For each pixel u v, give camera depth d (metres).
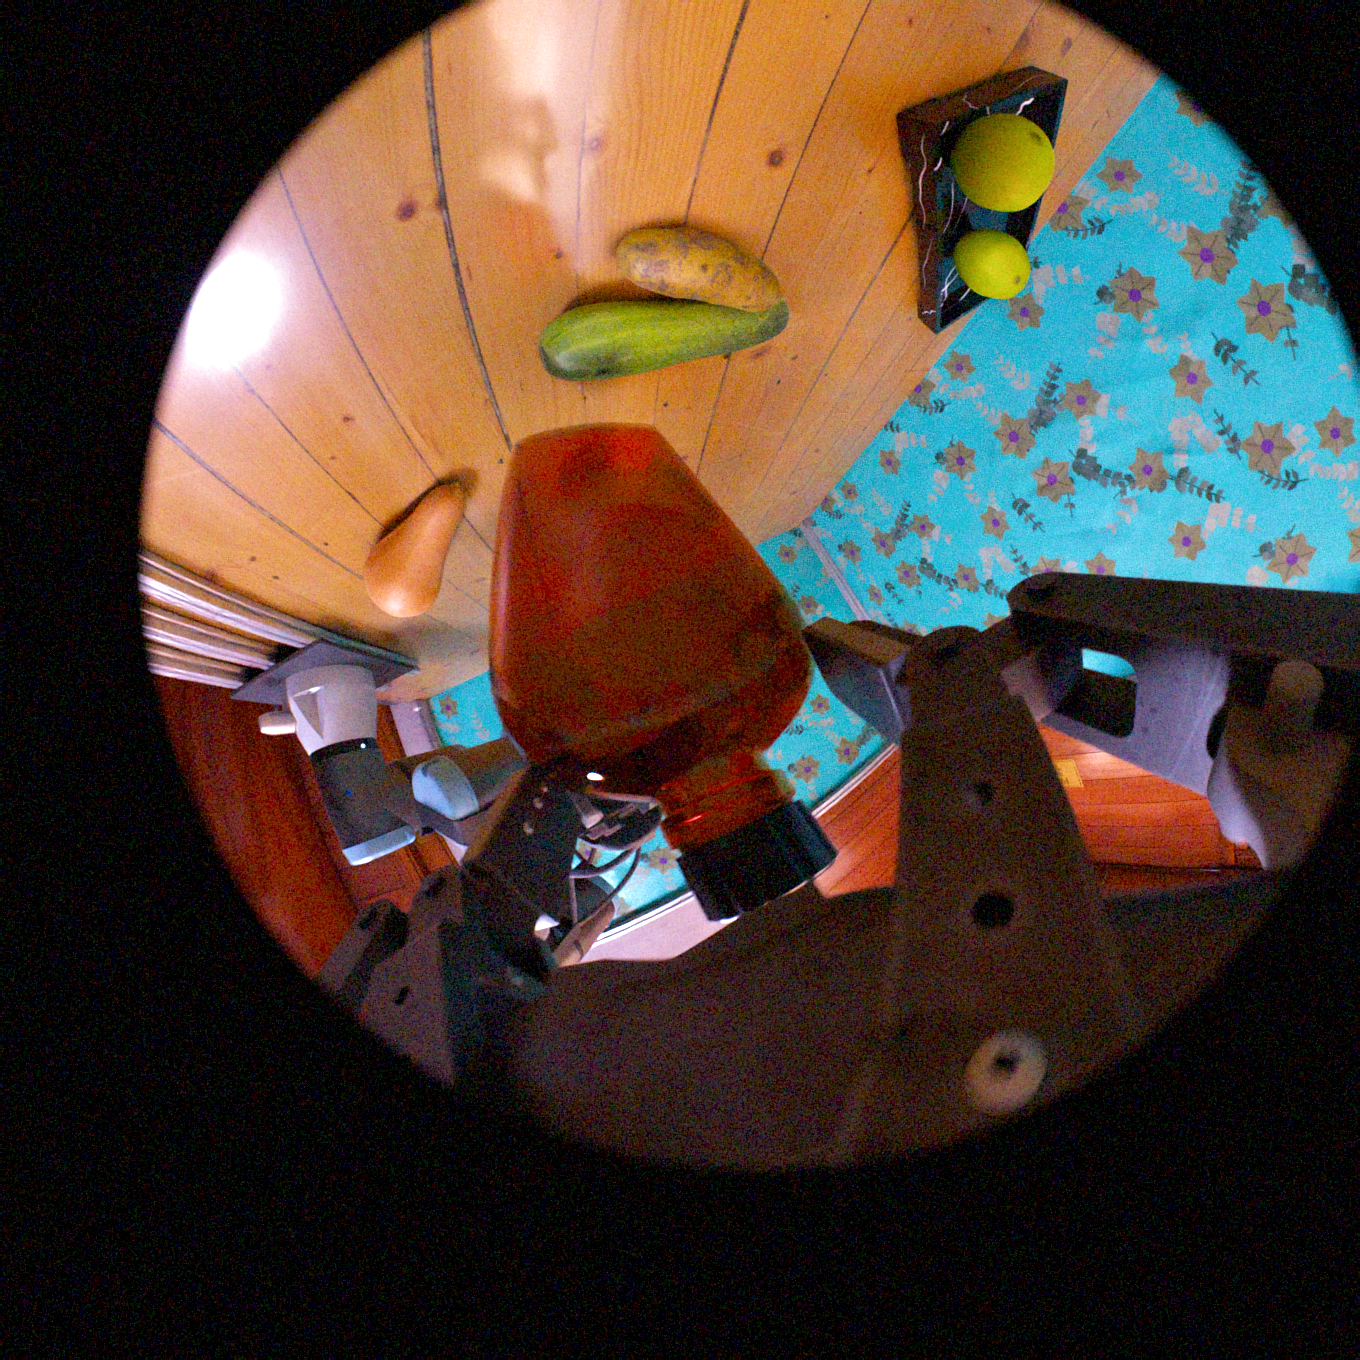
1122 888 0.320
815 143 0.113
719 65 0.059
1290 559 0.112
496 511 0.254
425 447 0.157
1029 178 0.092
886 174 0.144
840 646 0.066
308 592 0.141
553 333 0.134
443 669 0.425
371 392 0.103
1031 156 0.080
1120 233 0.159
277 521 0.091
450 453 0.176
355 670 0.214
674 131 0.086
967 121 0.087
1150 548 0.280
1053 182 0.160
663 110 0.074
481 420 0.175
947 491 0.539
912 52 0.058
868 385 0.427
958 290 0.279
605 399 0.232
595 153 0.081
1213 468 0.183
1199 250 0.099
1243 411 0.132
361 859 0.117
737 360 0.272
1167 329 0.173
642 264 0.128
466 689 0.519
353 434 0.109
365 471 0.131
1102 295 0.218
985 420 0.431
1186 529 0.230
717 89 0.071
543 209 0.093
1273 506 0.124
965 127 0.099
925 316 0.305
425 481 0.176
